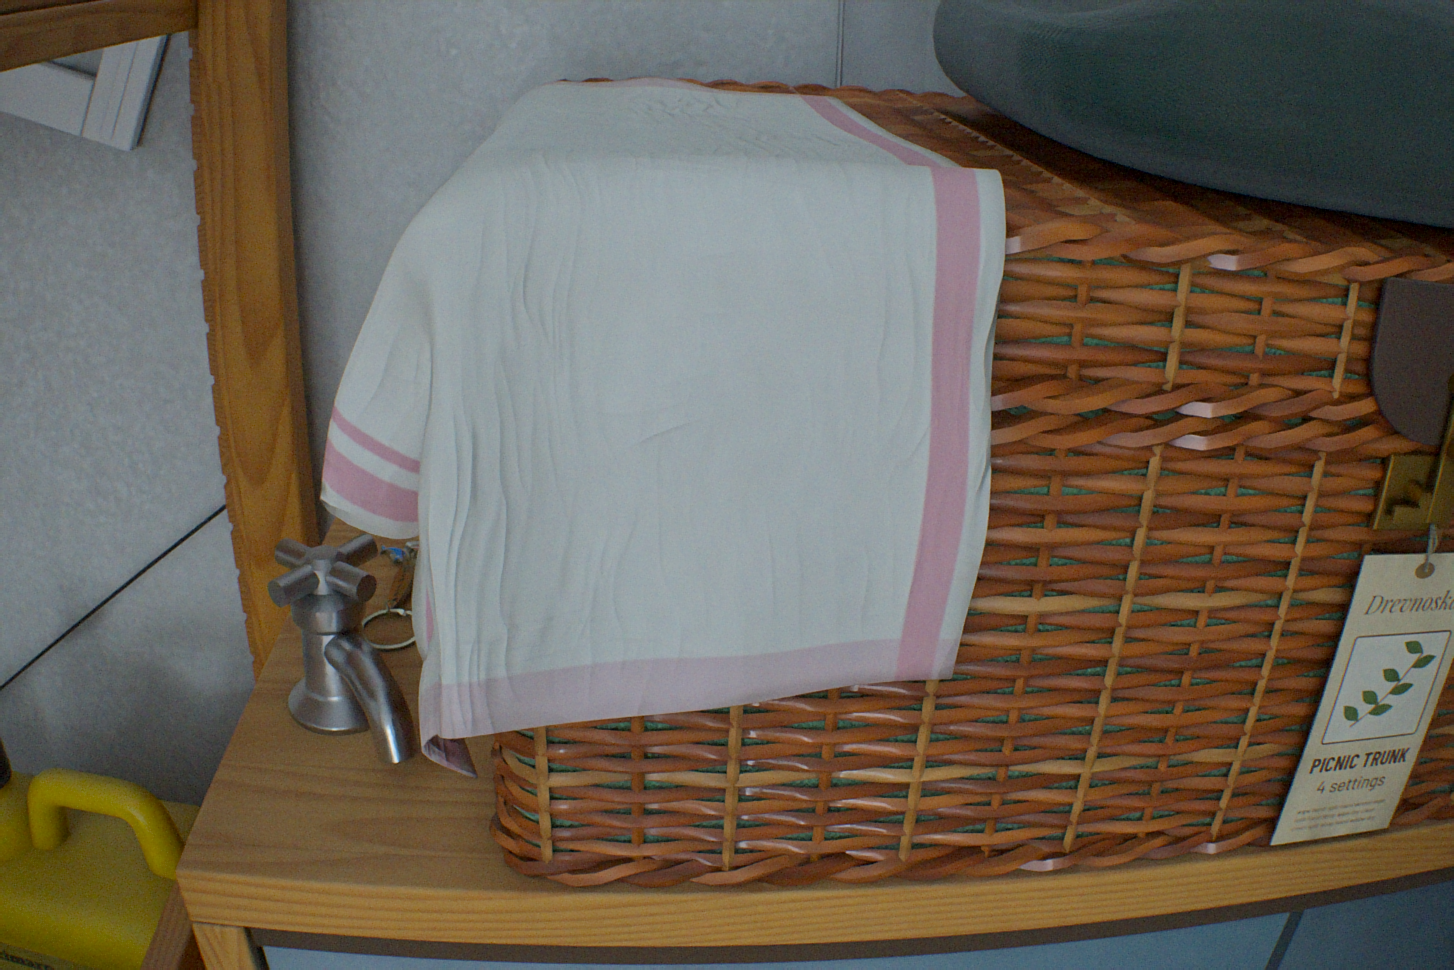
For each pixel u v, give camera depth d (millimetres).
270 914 372
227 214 612
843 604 322
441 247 276
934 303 291
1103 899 389
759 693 323
